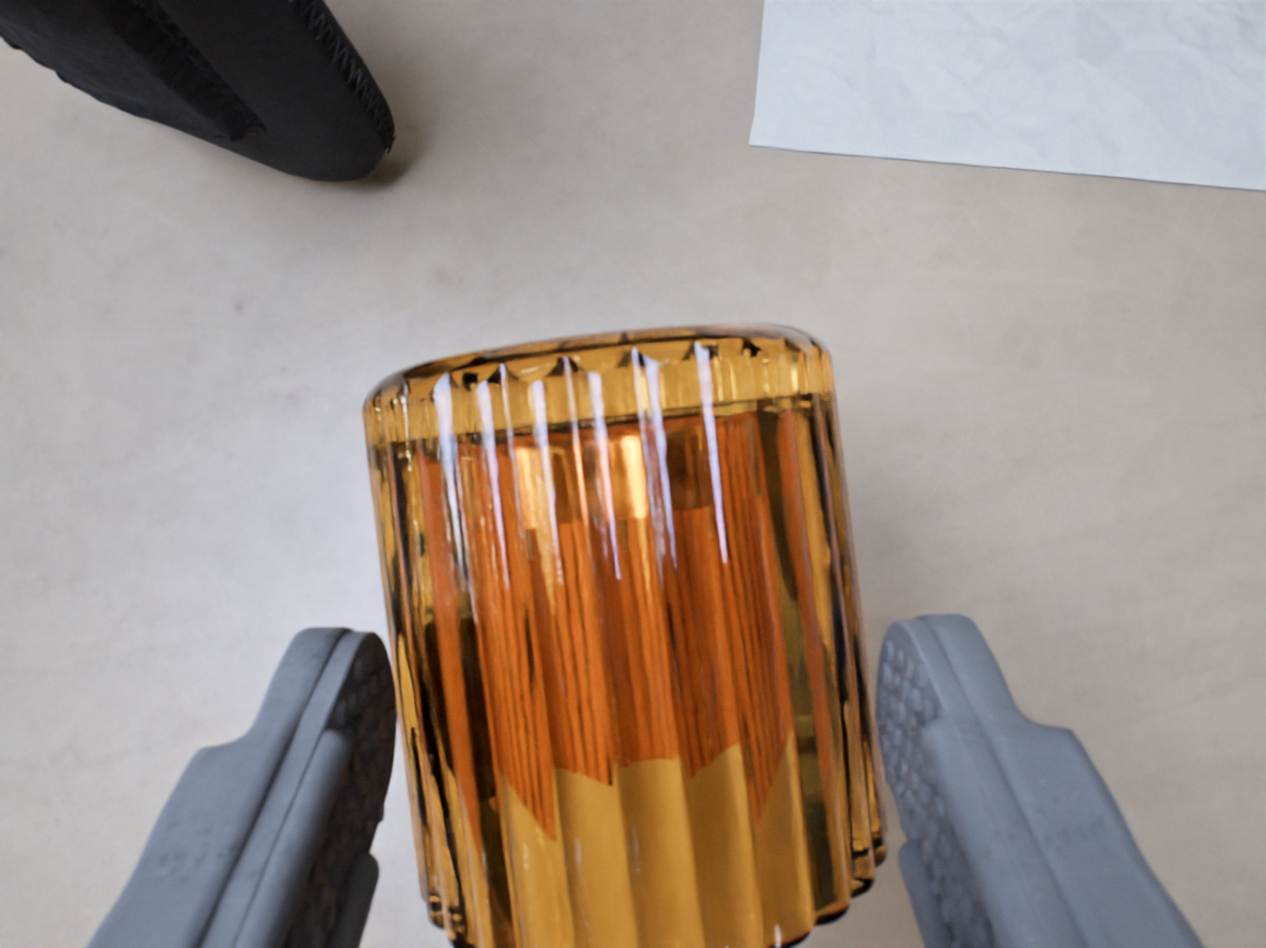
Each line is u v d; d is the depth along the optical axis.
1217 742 0.231
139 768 0.244
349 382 0.260
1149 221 0.256
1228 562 0.239
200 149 0.275
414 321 0.262
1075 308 0.253
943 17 0.269
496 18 0.278
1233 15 0.265
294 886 0.087
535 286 0.262
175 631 0.250
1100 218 0.257
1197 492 0.243
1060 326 0.252
